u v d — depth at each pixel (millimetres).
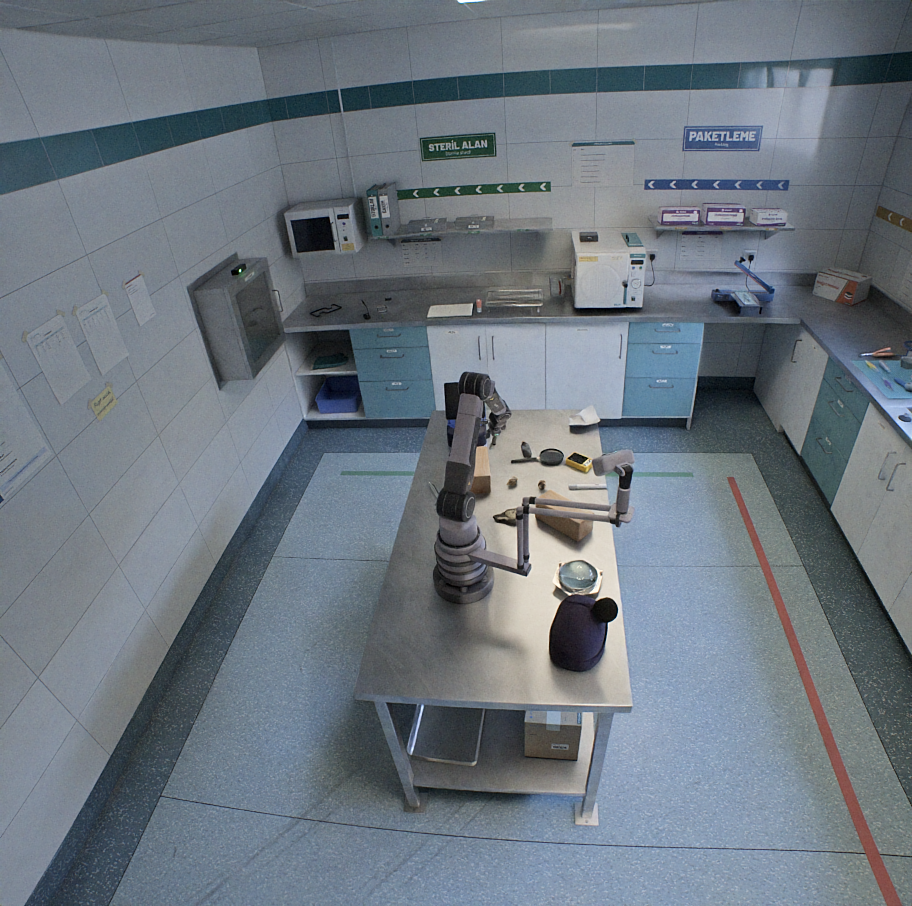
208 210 3088
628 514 1469
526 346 3954
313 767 2382
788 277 4006
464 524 1772
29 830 1898
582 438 2623
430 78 3533
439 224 3870
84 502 2237
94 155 2200
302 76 3590
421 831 2136
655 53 3294
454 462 1731
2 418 1834
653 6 3147
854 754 2187
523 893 1924
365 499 3856
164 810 2241
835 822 1992
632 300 3748
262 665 2835
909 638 2431
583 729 2209
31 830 1906
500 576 1994
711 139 3544
